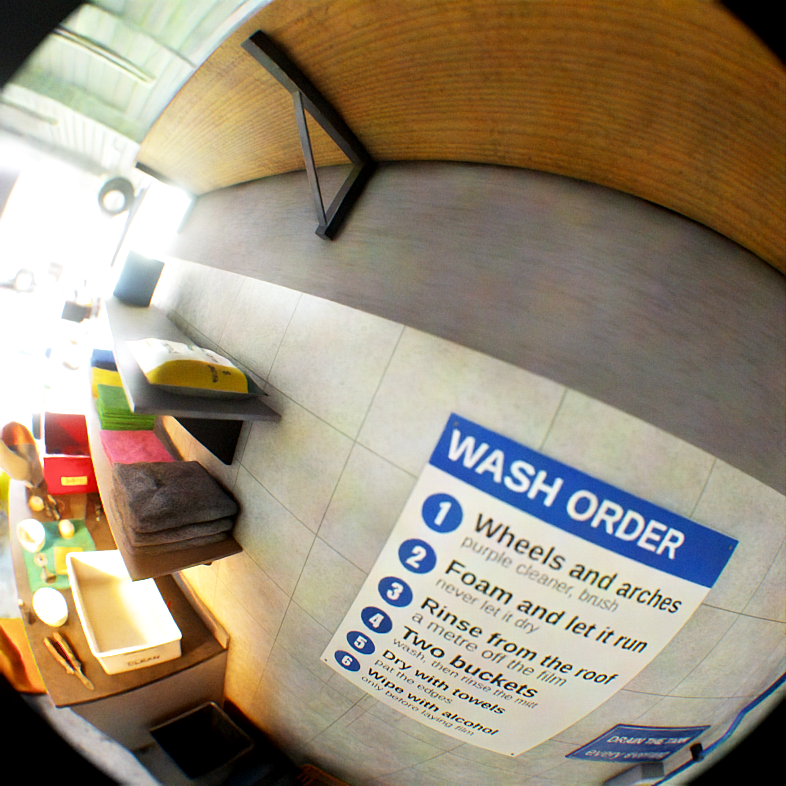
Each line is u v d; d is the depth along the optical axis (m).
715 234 0.239
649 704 0.145
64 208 3.899
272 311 0.573
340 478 0.446
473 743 0.247
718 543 0.193
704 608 0.174
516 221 0.383
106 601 0.387
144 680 0.251
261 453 0.531
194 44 0.773
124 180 2.178
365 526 0.417
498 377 0.369
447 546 0.358
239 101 0.352
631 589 0.241
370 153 0.484
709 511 0.216
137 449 0.561
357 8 0.143
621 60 0.109
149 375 0.308
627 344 0.302
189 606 0.603
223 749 0.345
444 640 0.330
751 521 0.172
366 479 0.427
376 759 0.303
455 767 0.233
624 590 0.245
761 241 0.166
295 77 0.271
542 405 0.341
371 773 0.288
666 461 0.260
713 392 0.239
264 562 0.500
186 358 0.379
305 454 0.482
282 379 0.529
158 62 0.836
